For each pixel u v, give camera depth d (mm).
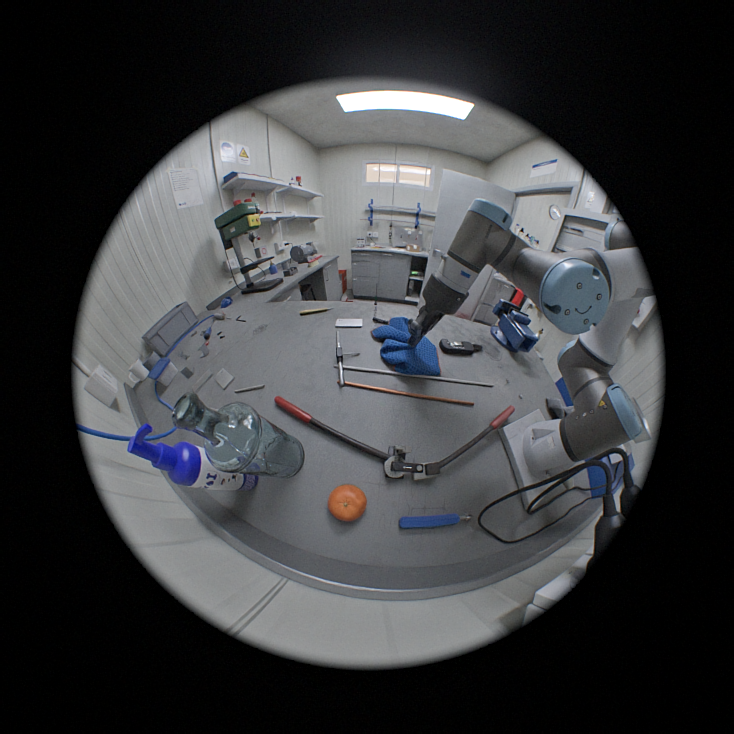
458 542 121
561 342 537
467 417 259
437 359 352
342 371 309
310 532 138
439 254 1415
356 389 298
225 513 116
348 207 1593
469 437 233
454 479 189
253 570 54
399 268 1916
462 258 152
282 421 248
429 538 133
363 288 2271
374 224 1796
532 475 152
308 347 374
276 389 291
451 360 356
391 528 148
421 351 360
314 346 376
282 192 804
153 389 247
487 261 142
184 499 83
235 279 850
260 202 684
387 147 733
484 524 131
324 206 1579
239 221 449
